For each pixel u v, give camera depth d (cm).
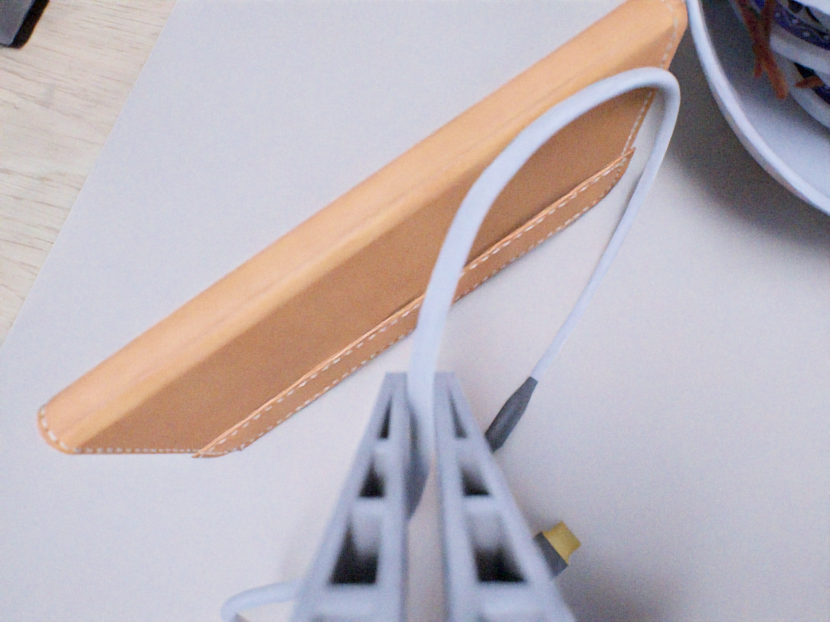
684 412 19.8
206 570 20.9
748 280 20.7
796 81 19.7
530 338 21.3
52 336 24.3
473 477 7.3
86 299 24.5
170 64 27.0
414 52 25.2
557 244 22.0
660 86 13.8
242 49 26.6
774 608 18.0
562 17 24.6
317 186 24.2
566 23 24.4
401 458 7.1
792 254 20.7
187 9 27.7
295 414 21.9
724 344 20.2
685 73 23.1
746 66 20.4
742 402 19.7
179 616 20.6
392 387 9.1
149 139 26.1
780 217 21.1
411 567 19.9
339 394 21.8
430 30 25.4
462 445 7.4
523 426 20.5
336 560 5.5
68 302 24.6
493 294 21.9
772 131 19.6
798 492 18.7
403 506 6.2
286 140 25.0
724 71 18.7
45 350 24.1
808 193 14.5
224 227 24.4
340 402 21.7
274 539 20.8
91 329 24.1
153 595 20.9
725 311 20.5
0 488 22.9
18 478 22.9
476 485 7.2
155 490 21.9
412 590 19.7
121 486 22.1
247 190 24.7
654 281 21.1
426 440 9.3
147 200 25.3
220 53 26.8
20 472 22.9
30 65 28.5
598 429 20.1
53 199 26.2
